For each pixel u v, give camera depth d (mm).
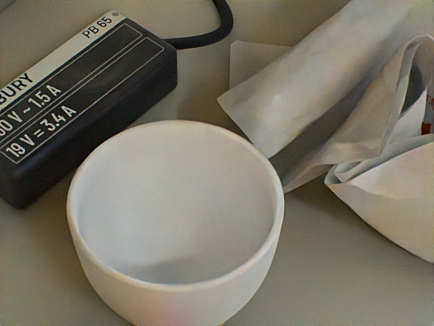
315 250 527
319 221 538
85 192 478
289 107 502
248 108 508
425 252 509
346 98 542
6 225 535
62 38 611
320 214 540
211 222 512
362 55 505
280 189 466
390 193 489
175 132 491
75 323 503
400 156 481
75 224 455
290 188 533
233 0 629
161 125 488
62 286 515
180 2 628
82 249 448
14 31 614
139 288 439
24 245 528
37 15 621
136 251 510
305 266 522
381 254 526
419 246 508
